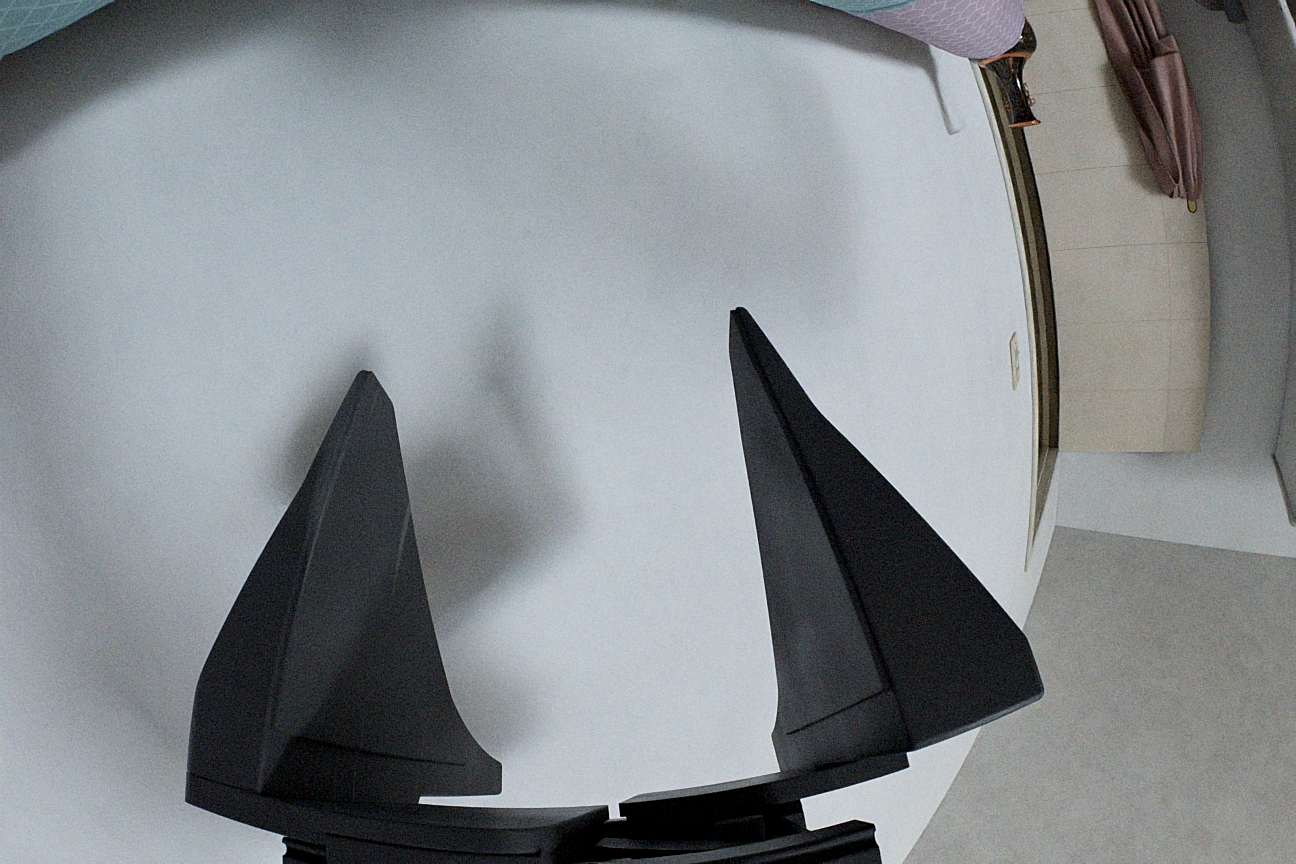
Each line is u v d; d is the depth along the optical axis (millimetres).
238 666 55
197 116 129
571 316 254
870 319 455
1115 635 1354
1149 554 1550
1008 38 391
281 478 173
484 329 225
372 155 182
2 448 87
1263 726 565
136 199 119
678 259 296
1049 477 1614
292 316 171
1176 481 1433
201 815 134
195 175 135
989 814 1068
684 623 322
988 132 870
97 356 118
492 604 237
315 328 178
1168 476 1463
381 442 94
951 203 632
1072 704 1237
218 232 146
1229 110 651
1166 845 560
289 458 175
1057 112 1136
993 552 938
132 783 113
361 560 81
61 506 109
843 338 422
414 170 195
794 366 376
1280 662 666
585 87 244
